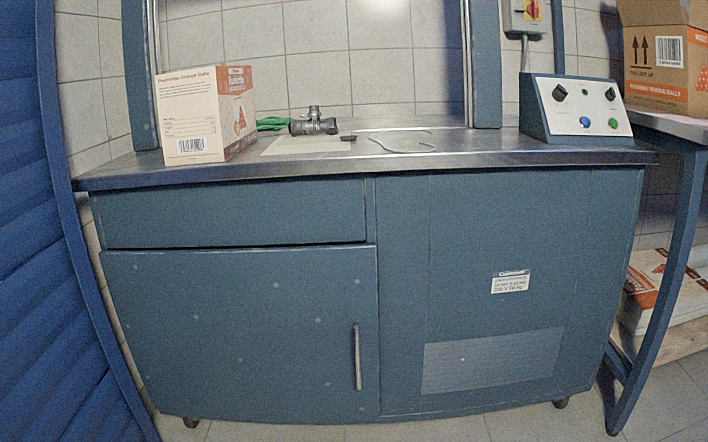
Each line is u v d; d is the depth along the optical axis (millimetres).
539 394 919
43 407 555
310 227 779
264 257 781
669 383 949
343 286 797
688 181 619
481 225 771
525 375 896
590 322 845
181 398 919
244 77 850
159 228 788
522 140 786
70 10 754
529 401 927
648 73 889
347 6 1188
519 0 1075
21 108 577
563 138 743
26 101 589
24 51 571
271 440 1013
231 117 768
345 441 1007
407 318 840
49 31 600
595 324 848
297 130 930
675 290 682
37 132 631
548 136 745
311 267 786
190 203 769
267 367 870
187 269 795
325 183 751
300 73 1260
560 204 753
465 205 759
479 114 922
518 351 873
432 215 766
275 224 779
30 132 609
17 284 550
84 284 740
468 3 847
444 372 889
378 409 906
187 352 866
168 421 1061
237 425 1067
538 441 903
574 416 956
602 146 721
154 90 936
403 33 1212
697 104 741
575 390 920
